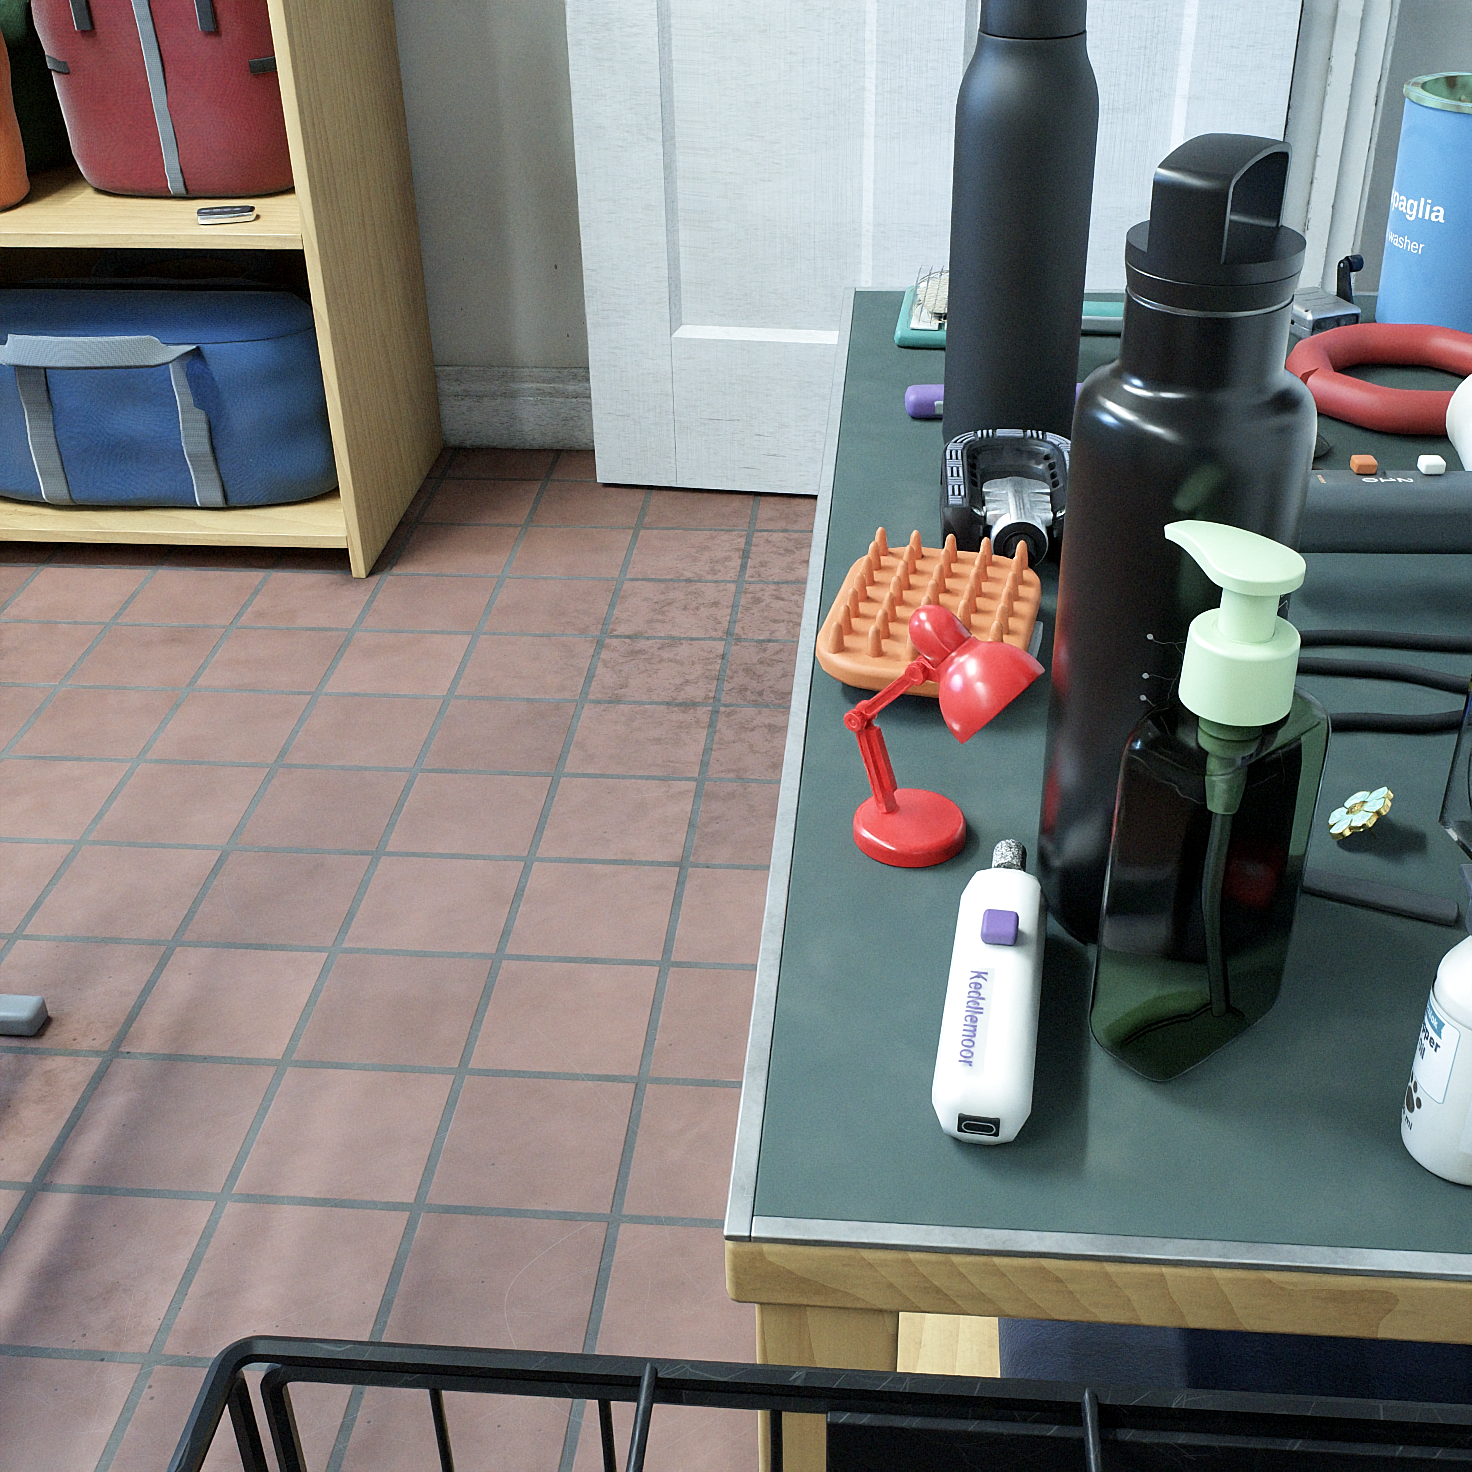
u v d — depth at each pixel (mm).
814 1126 555
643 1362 461
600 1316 1272
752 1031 592
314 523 2281
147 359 2131
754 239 2283
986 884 614
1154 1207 524
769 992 609
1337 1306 511
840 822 696
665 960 1612
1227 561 494
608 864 1739
